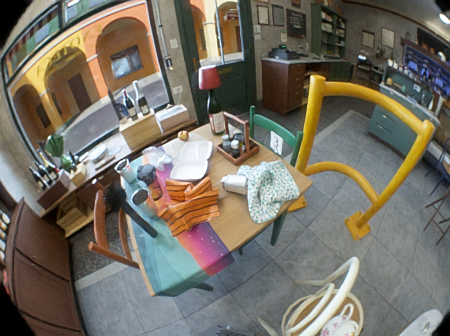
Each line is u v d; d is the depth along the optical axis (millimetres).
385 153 1664
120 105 1277
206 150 799
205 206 532
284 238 1153
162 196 617
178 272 398
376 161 1584
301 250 1058
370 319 468
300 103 2545
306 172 1115
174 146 859
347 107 2748
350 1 1997
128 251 552
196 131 953
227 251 442
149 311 760
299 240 1120
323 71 2462
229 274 998
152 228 469
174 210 462
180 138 850
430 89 788
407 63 1779
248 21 1712
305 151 954
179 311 789
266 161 705
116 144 1431
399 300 435
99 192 574
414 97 1145
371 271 763
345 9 2364
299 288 850
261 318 735
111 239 1209
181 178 621
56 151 970
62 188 933
